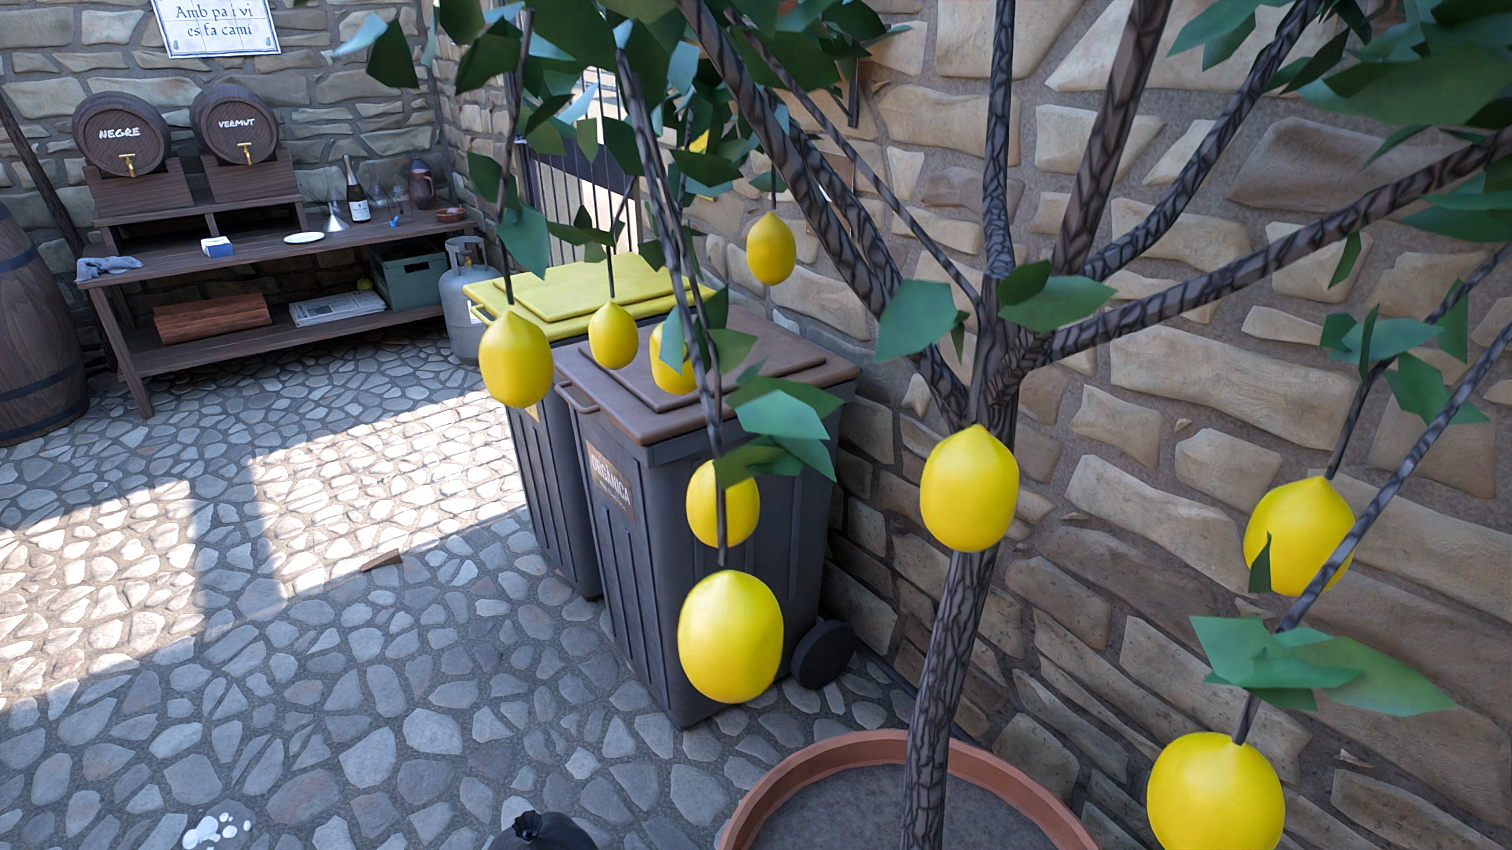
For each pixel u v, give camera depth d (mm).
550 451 2130
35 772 1902
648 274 2243
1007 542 1675
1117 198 1264
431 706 2069
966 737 1984
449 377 3828
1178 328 1240
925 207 1607
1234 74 1070
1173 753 395
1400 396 452
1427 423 423
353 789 1856
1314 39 985
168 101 3646
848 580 2209
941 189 1539
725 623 408
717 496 397
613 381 1672
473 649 2246
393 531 2736
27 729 2014
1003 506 457
